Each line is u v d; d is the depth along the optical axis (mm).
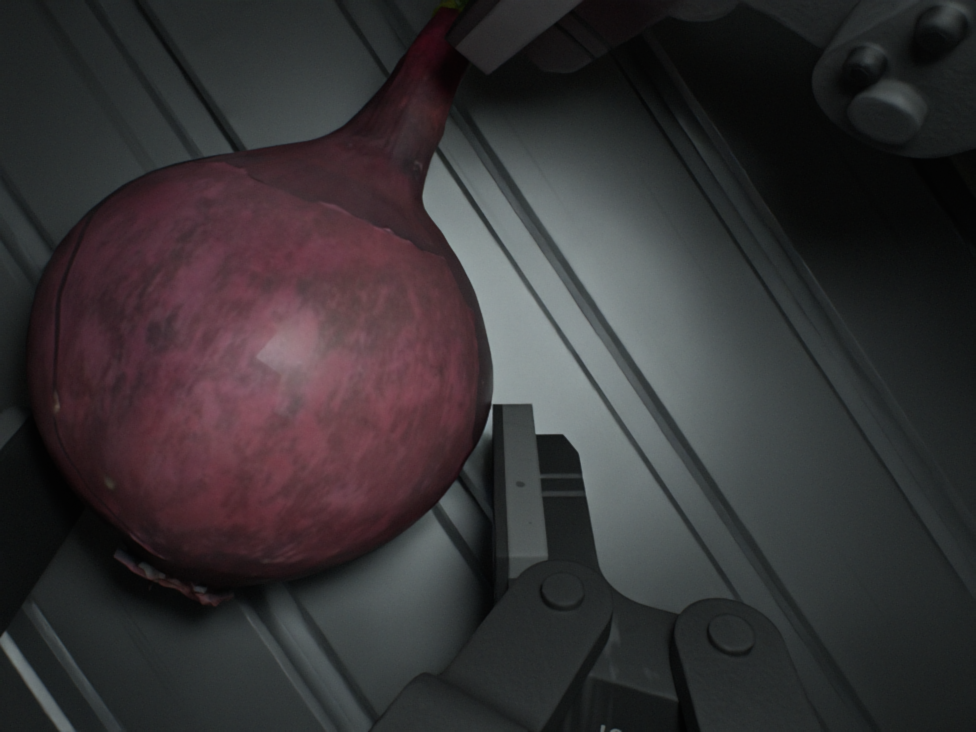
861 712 172
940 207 174
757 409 170
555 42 84
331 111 165
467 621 165
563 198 168
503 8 75
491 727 69
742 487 170
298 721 162
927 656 172
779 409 170
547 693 78
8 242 165
